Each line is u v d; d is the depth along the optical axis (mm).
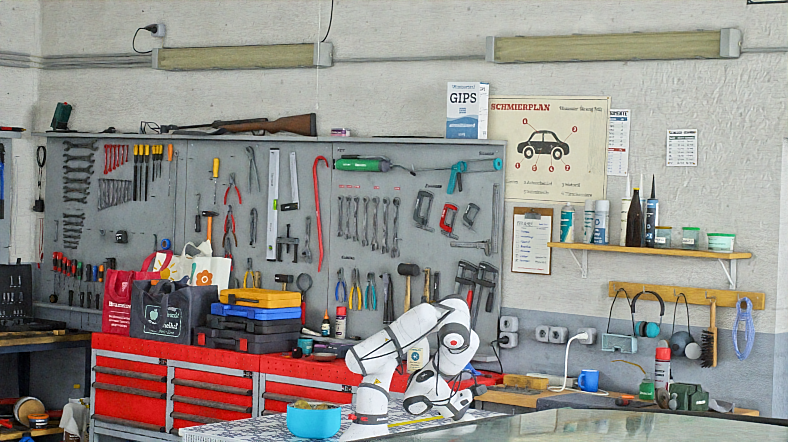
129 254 9062
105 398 8564
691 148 6842
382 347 5442
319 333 8152
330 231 8104
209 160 8653
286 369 7728
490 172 7474
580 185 7195
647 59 6978
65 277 9417
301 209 8229
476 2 7563
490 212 7474
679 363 6882
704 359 6732
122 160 9084
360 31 8016
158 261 8767
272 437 5783
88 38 9329
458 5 7628
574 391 7040
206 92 8715
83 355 9362
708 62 6793
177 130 8700
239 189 8510
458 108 7489
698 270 6826
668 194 6918
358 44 8024
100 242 9219
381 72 7928
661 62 6934
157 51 8812
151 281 8493
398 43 7860
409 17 7816
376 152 7911
